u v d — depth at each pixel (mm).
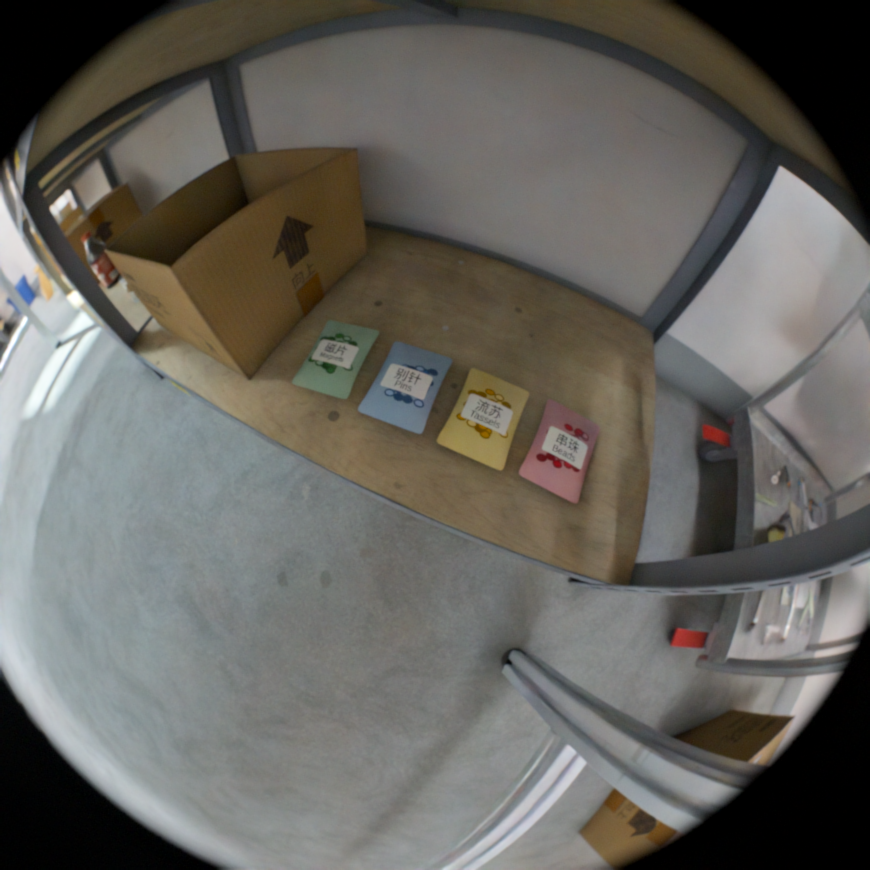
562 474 314
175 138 361
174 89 154
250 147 396
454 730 270
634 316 448
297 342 398
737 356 359
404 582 366
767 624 177
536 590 362
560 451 322
